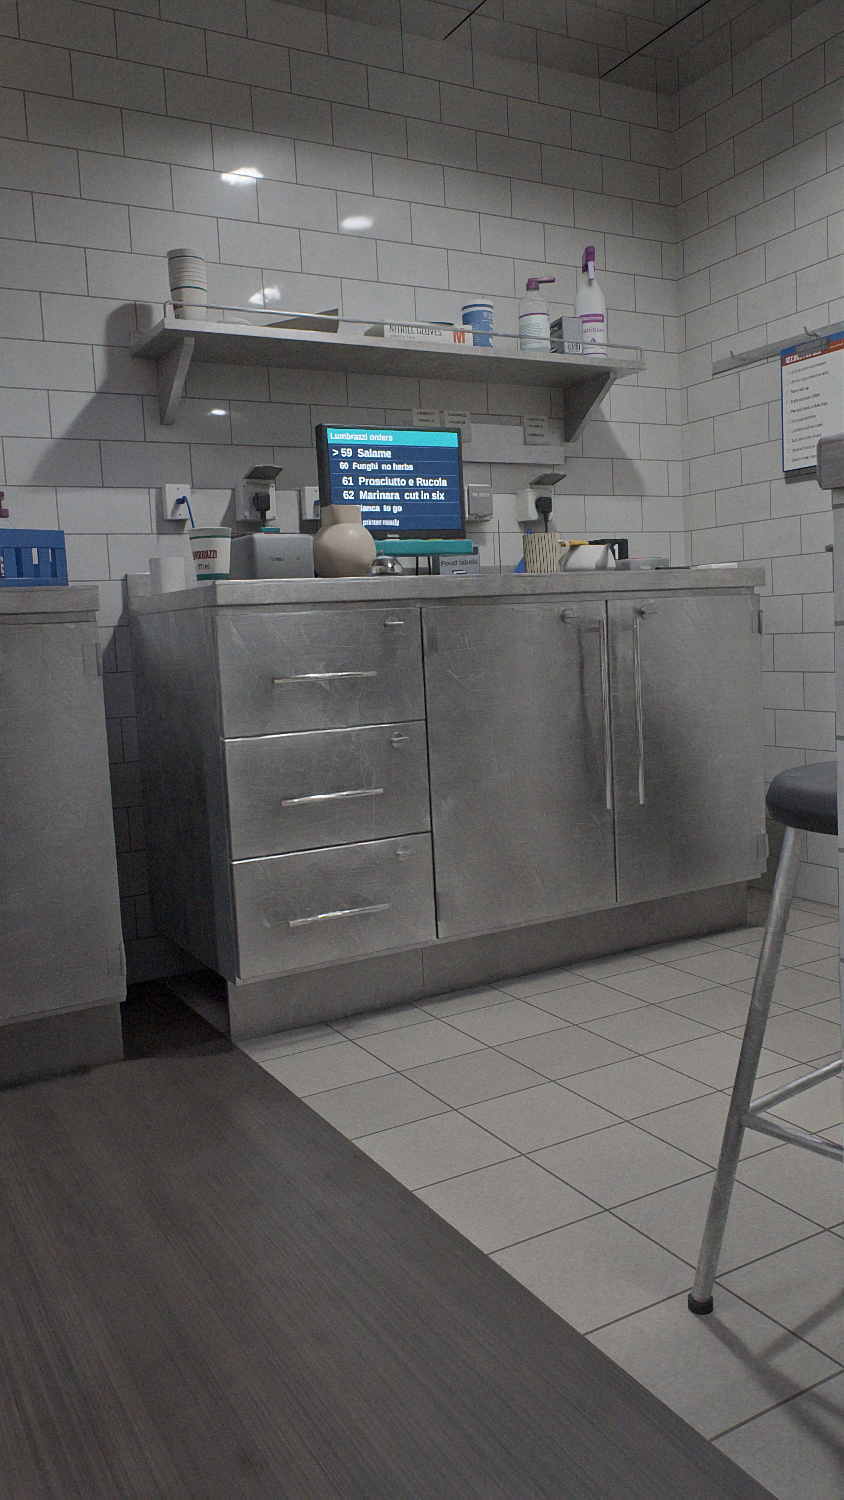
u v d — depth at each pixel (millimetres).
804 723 3096
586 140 3178
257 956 2192
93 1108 1971
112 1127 1890
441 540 2664
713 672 2729
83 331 2541
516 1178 1648
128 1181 1697
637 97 3257
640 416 3329
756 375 3132
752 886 3321
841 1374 1191
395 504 2634
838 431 2878
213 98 2654
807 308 2961
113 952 2102
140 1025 2387
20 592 1972
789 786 1211
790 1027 2189
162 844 2551
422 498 2664
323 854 2249
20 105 2449
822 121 2868
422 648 2339
